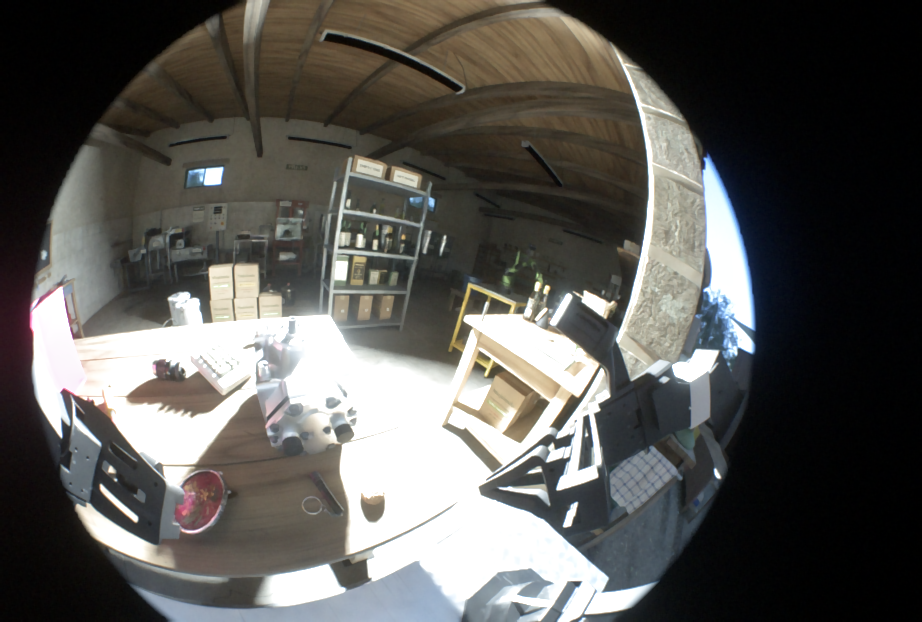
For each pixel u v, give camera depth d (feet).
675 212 0.475
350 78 4.947
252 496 0.726
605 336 0.305
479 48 1.940
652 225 0.756
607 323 0.303
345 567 1.832
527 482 0.466
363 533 0.717
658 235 0.728
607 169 4.482
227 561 0.379
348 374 1.126
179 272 10.964
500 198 21.808
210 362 1.241
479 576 0.716
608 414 0.297
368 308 8.289
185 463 0.693
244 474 0.813
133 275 8.299
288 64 3.271
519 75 2.484
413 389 5.868
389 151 9.815
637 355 1.081
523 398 3.405
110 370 0.816
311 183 13.378
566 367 2.588
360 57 3.352
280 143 10.599
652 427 0.199
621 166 3.500
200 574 0.250
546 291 4.204
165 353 1.345
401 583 0.698
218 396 1.200
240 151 9.435
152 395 0.929
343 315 7.897
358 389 1.636
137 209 6.483
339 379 1.105
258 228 12.363
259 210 12.485
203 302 8.136
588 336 0.340
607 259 12.752
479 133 7.598
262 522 0.629
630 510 0.995
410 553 2.168
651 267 0.872
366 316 8.408
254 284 5.764
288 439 0.846
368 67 4.043
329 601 0.524
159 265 9.173
